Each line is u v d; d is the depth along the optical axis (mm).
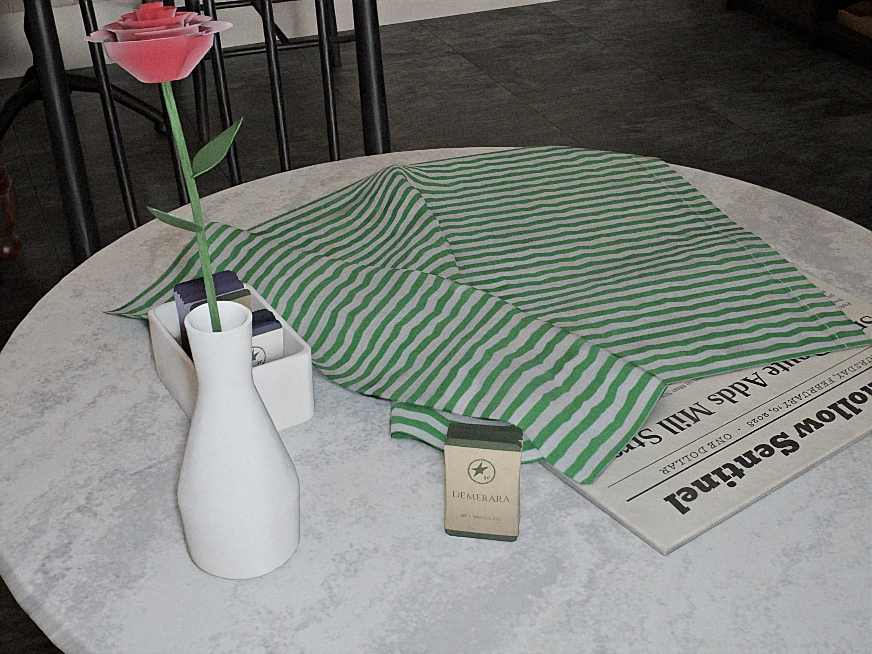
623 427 684
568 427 673
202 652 557
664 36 3549
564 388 697
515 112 3067
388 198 909
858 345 757
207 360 541
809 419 694
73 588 593
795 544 615
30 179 2755
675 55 3412
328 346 766
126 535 625
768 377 730
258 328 667
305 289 803
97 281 848
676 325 777
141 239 901
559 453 659
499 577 597
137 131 2985
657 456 667
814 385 723
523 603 582
